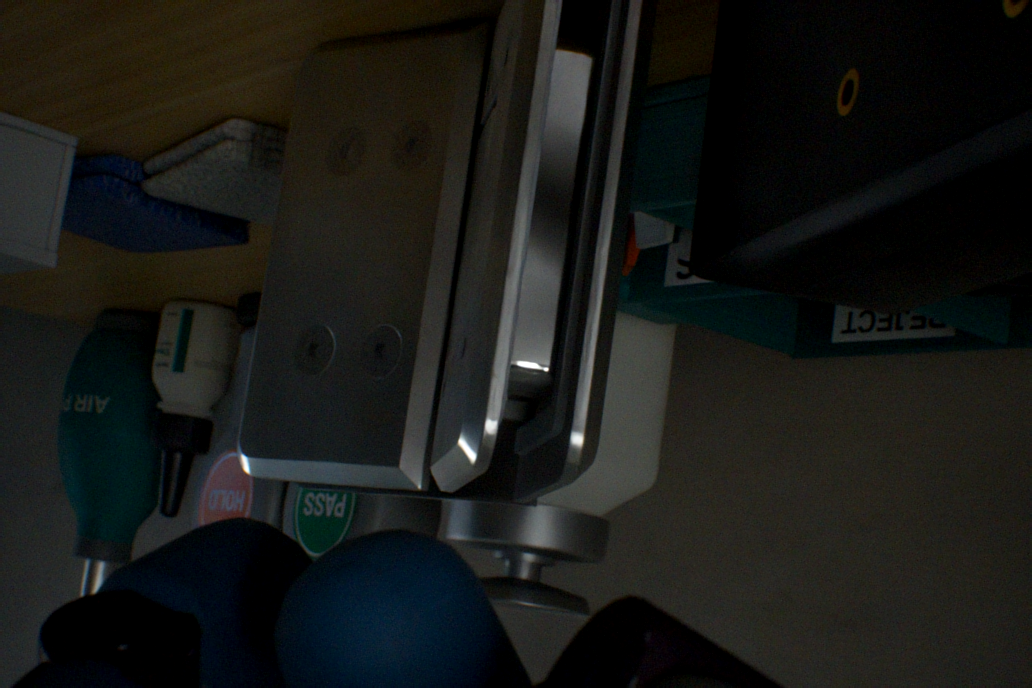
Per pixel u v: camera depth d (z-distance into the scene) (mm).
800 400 580
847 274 236
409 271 325
